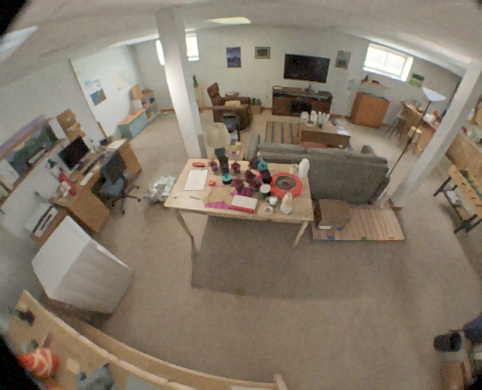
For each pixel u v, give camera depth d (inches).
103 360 20.99
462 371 19.87
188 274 70.08
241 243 81.39
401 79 135.04
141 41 128.95
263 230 86.26
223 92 179.00
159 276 68.31
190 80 57.93
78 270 39.03
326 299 61.90
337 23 67.82
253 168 74.00
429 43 40.08
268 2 40.30
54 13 10.77
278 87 159.70
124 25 40.79
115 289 55.38
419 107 135.62
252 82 168.01
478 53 19.65
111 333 47.20
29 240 47.97
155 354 45.17
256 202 61.26
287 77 148.09
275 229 86.56
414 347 40.38
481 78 29.12
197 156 80.02
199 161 77.85
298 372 42.88
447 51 37.35
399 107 157.03
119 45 101.18
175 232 84.75
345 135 118.96
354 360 43.12
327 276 68.85
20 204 44.33
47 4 7.76
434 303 50.89
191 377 34.78
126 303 57.66
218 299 63.21
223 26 126.19
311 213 57.89
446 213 86.77
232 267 73.13
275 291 65.65
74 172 76.49
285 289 66.08
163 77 166.84
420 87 132.54
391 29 44.48
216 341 51.49
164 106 195.13
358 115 162.33
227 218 91.26
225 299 63.32
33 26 9.94
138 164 113.87
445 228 78.68
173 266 72.20
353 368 40.99
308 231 85.26
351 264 71.69
